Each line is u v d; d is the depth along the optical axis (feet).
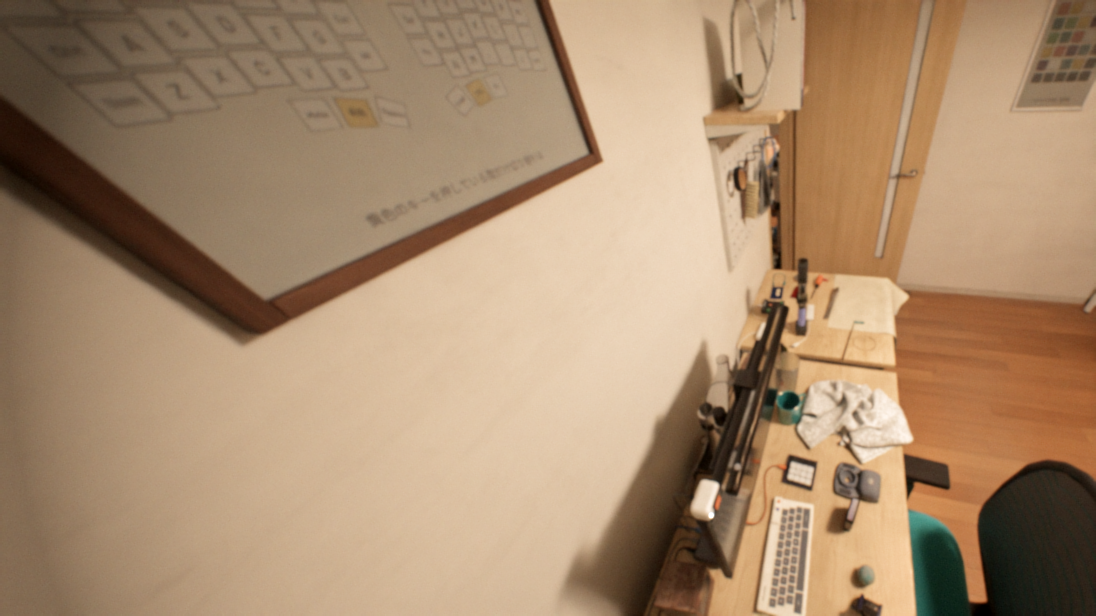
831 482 3.169
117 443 0.624
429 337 1.088
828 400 3.838
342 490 0.928
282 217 0.760
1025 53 5.815
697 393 3.411
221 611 0.756
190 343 0.684
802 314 4.403
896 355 7.498
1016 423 6.083
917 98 6.262
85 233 0.578
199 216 0.662
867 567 2.554
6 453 0.539
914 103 6.318
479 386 1.262
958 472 5.481
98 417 0.605
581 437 1.830
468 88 1.090
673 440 2.979
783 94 2.778
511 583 1.497
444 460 1.173
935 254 8.515
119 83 0.576
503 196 1.213
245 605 0.788
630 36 1.856
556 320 1.578
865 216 7.921
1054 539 2.327
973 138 6.768
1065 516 2.275
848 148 7.069
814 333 4.648
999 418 6.178
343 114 0.831
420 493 1.112
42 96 0.523
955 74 6.201
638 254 2.155
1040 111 6.265
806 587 2.564
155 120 0.609
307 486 0.863
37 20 0.514
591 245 1.744
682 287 2.817
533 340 1.468
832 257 8.823
